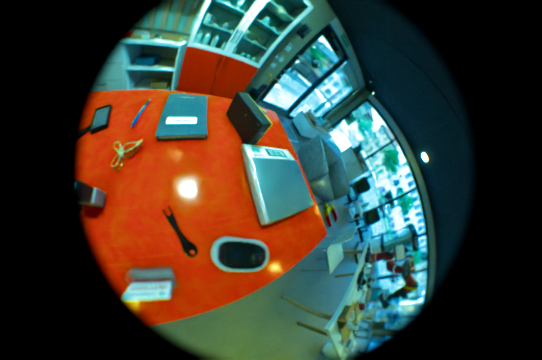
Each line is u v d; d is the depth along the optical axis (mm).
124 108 106
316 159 1334
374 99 2148
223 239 195
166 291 52
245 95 327
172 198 171
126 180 99
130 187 104
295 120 2833
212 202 230
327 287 1142
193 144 256
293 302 651
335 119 3274
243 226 248
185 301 73
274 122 561
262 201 267
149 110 176
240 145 359
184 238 151
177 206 172
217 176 267
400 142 1789
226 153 314
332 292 1119
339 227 2119
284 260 256
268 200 277
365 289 597
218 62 807
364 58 1080
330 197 1544
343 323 218
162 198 155
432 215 904
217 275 149
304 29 816
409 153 1591
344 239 863
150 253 85
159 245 108
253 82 1632
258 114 312
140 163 136
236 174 305
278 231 296
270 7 414
